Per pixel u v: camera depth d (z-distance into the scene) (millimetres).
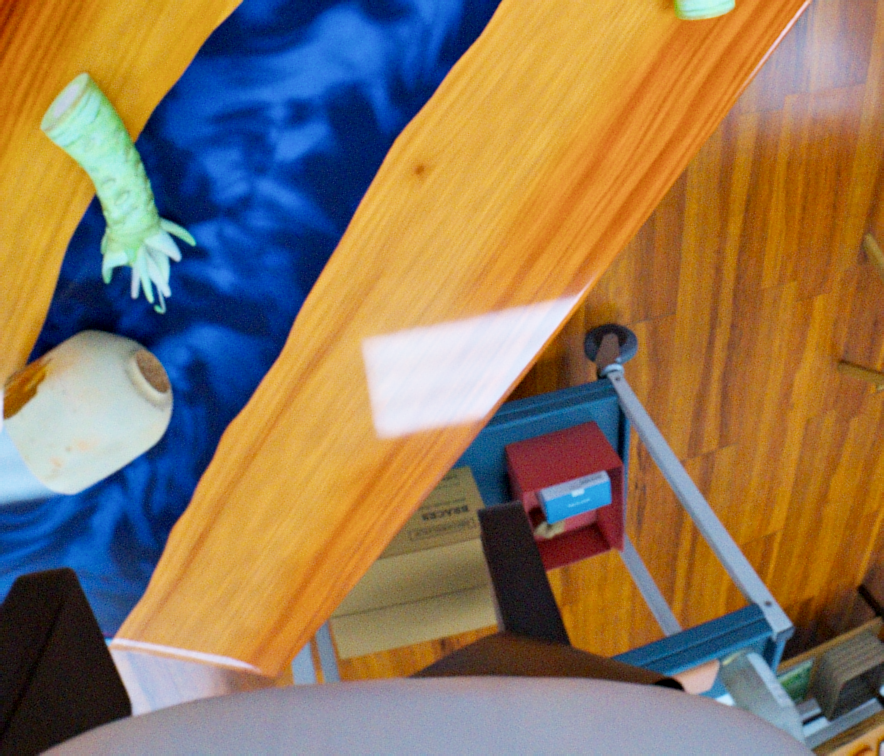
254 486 458
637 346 1481
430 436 503
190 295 403
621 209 506
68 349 346
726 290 1639
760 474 1916
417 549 1121
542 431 1340
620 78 474
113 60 350
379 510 506
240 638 493
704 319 1641
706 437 1776
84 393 333
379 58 409
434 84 427
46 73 337
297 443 462
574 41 454
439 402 496
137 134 366
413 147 433
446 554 1142
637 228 516
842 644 2226
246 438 445
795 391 1853
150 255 369
